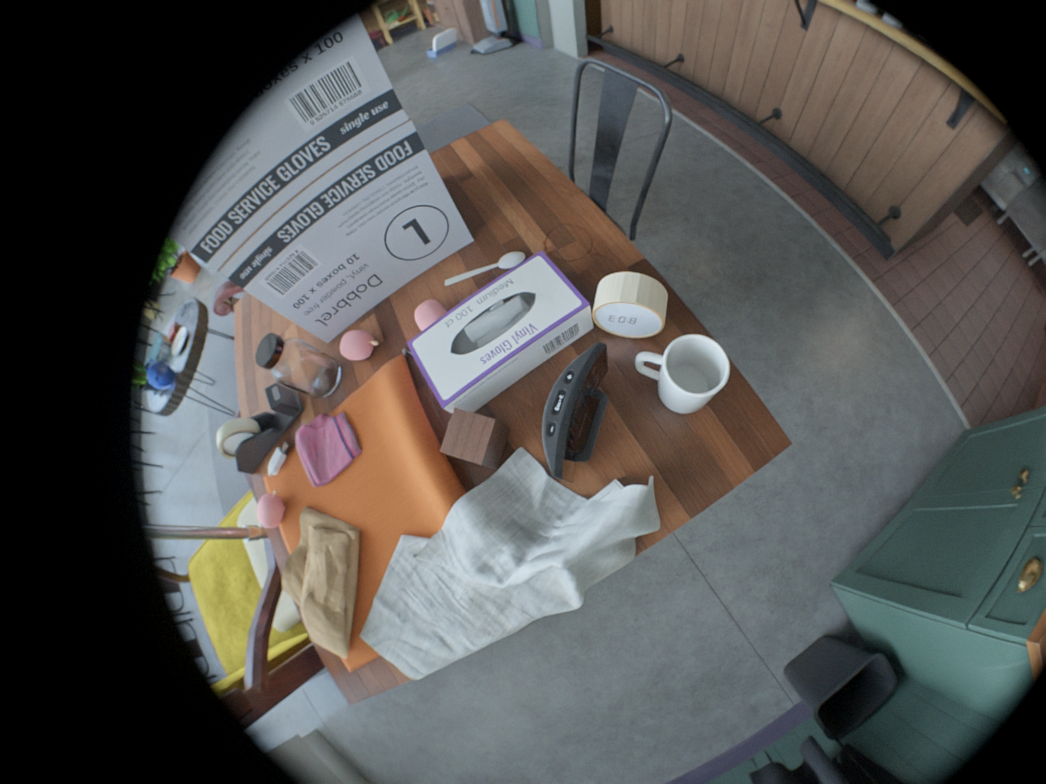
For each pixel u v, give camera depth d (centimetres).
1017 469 68.9
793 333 135.7
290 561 41.1
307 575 40.0
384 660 40.6
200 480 119.1
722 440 48.6
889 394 129.8
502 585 39.9
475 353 44.2
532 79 187.2
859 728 71.9
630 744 99.1
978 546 62.3
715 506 120.2
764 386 130.3
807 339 135.1
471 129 169.6
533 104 176.6
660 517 46.3
